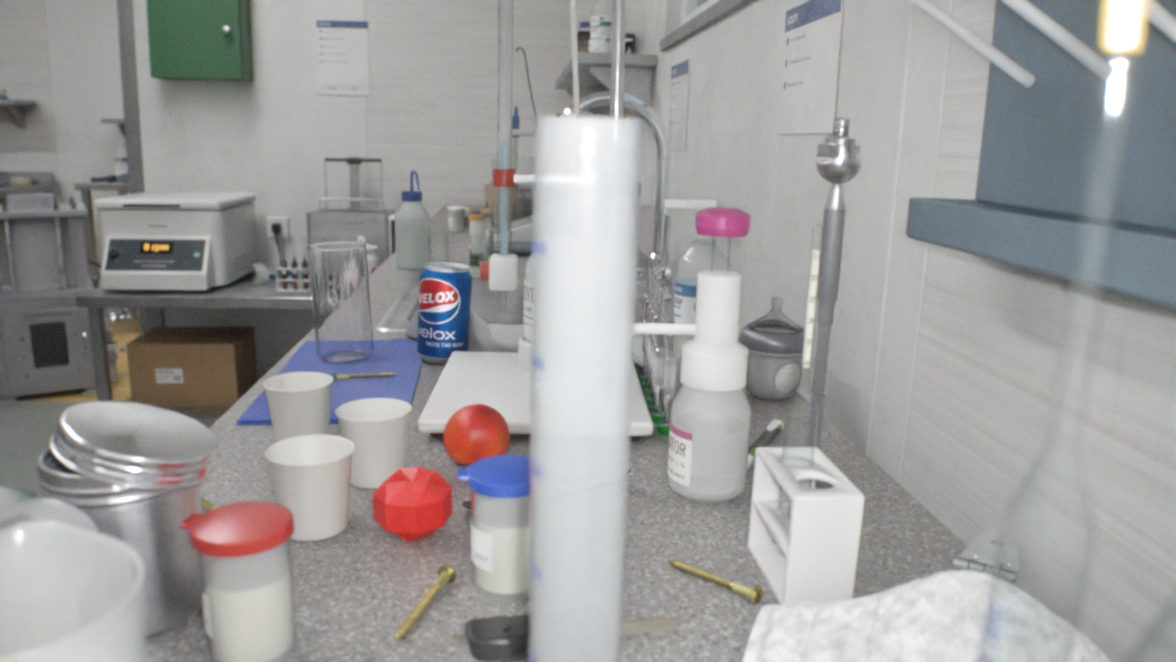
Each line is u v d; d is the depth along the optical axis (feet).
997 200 2.049
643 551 1.892
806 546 1.634
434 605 1.643
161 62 10.439
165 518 1.478
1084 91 1.716
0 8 16.029
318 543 1.876
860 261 2.982
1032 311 1.967
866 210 2.931
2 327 11.455
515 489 1.606
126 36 10.761
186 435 1.566
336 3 10.942
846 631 1.403
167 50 10.414
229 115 11.129
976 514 2.202
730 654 1.511
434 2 11.060
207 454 1.520
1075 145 1.748
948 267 2.365
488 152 11.571
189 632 1.514
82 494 1.394
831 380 3.252
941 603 1.310
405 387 3.046
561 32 11.303
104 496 1.406
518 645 1.490
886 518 2.090
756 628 1.520
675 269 6.439
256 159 11.292
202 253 9.700
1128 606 1.623
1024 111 1.932
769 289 4.059
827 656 1.373
